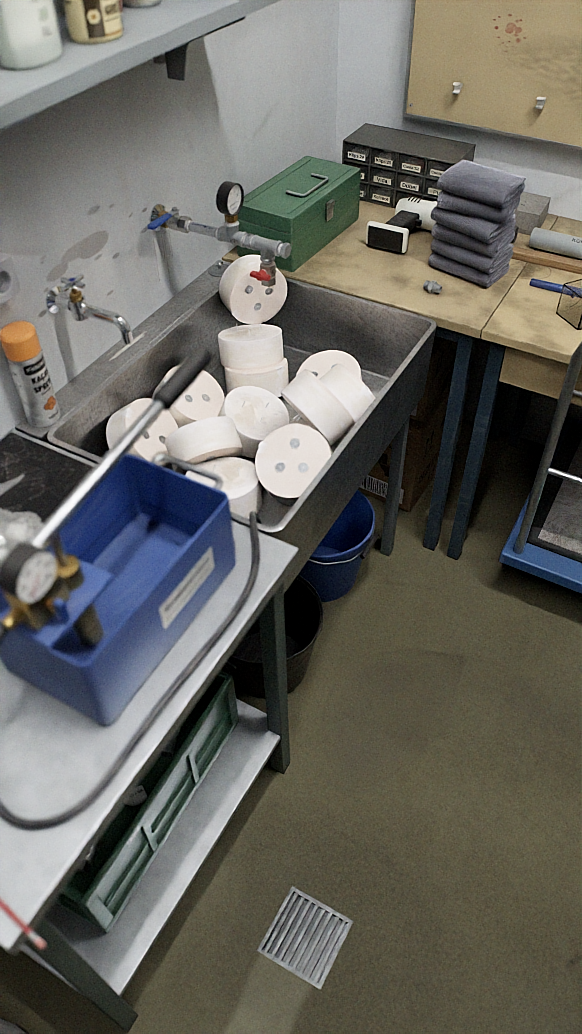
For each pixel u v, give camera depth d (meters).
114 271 1.589
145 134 1.518
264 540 1.273
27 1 0.957
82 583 1.002
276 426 1.651
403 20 1.935
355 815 1.751
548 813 1.744
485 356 2.494
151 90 1.485
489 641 2.070
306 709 1.939
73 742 1.028
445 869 1.664
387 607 2.154
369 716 1.923
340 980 1.517
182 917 1.603
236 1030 1.458
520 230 1.990
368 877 1.655
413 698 1.956
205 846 1.513
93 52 1.060
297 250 1.841
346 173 1.935
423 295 1.788
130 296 1.666
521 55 1.812
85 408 1.531
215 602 1.187
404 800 1.773
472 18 1.810
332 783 1.804
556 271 1.860
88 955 1.376
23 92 0.948
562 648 2.051
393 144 2.016
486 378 1.791
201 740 1.535
